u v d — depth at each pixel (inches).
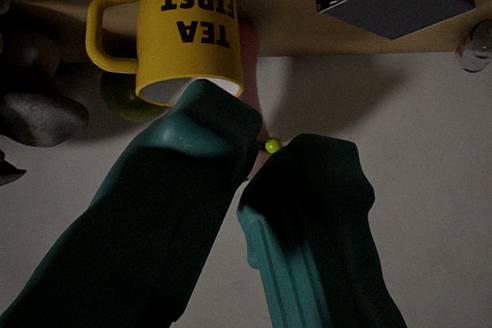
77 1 18.44
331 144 4.19
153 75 15.38
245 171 3.96
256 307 22.67
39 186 22.45
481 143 26.67
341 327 3.42
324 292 3.54
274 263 4.02
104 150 23.32
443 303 24.14
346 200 4.00
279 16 21.15
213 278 22.68
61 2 18.39
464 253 24.95
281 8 20.50
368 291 3.86
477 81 27.60
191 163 3.57
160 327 3.04
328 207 3.94
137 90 16.02
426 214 25.14
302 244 3.80
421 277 24.28
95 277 2.80
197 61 15.42
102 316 2.70
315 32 23.00
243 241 23.32
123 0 16.41
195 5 15.92
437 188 25.60
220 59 15.82
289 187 4.06
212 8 16.15
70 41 21.41
